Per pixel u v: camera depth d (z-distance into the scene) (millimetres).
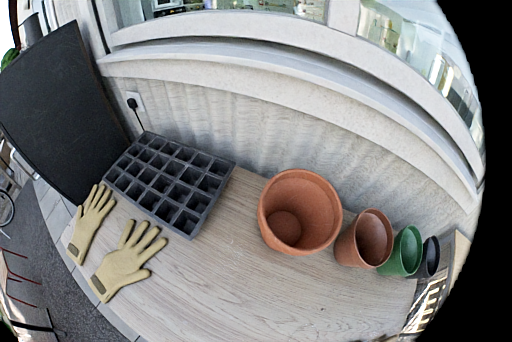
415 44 623
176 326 226
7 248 713
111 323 629
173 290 283
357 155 288
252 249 335
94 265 304
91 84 485
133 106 565
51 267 815
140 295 269
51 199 1309
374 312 149
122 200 430
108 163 696
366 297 192
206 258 329
